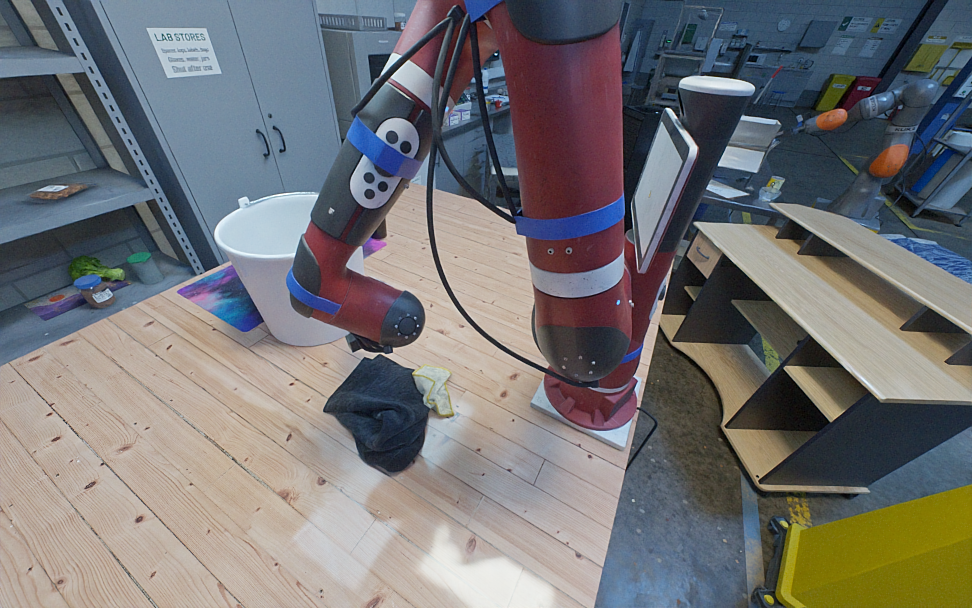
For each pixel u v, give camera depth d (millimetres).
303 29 1712
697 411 1885
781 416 1655
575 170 307
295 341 876
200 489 618
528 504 627
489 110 3281
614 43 279
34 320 1422
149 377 795
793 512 1508
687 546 1389
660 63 5248
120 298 1551
